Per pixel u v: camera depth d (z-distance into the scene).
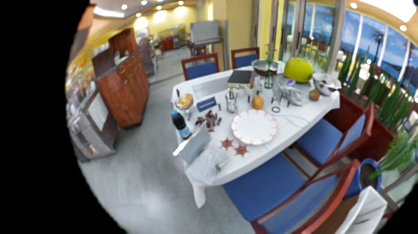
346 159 0.985
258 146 0.472
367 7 1.640
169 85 2.282
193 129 0.521
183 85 0.859
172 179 0.788
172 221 0.389
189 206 0.600
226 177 0.380
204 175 0.336
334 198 0.174
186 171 0.319
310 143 0.757
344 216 0.244
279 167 0.620
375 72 1.660
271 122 0.575
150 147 1.020
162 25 4.784
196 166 0.351
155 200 0.508
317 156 0.663
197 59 1.127
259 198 0.455
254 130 0.535
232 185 0.517
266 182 0.542
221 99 0.729
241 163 0.399
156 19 4.314
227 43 1.695
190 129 0.519
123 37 0.947
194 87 0.838
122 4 1.309
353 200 0.328
